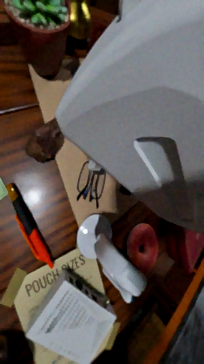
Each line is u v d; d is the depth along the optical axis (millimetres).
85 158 188
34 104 159
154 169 54
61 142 173
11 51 147
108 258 89
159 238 252
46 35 101
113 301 190
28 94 155
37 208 152
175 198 75
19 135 147
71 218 171
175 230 216
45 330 124
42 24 103
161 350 250
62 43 124
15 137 145
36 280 141
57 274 154
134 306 209
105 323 155
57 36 108
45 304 130
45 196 158
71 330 135
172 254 246
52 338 126
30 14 96
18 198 134
